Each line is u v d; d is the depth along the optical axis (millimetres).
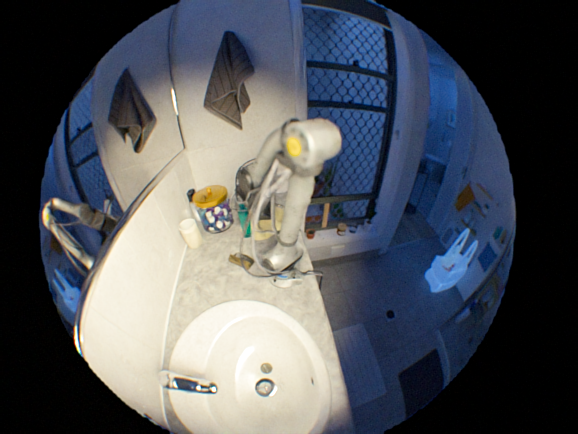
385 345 914
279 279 559
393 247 1606
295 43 539
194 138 778
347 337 1014
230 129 781
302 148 236
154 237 492
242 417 291
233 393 362
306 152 236
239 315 473
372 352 892
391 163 1030
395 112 853
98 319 193
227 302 508
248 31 489
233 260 627
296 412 307
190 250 701
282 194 999
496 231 616
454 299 1005
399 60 606
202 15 372
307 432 197
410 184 1096
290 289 552
